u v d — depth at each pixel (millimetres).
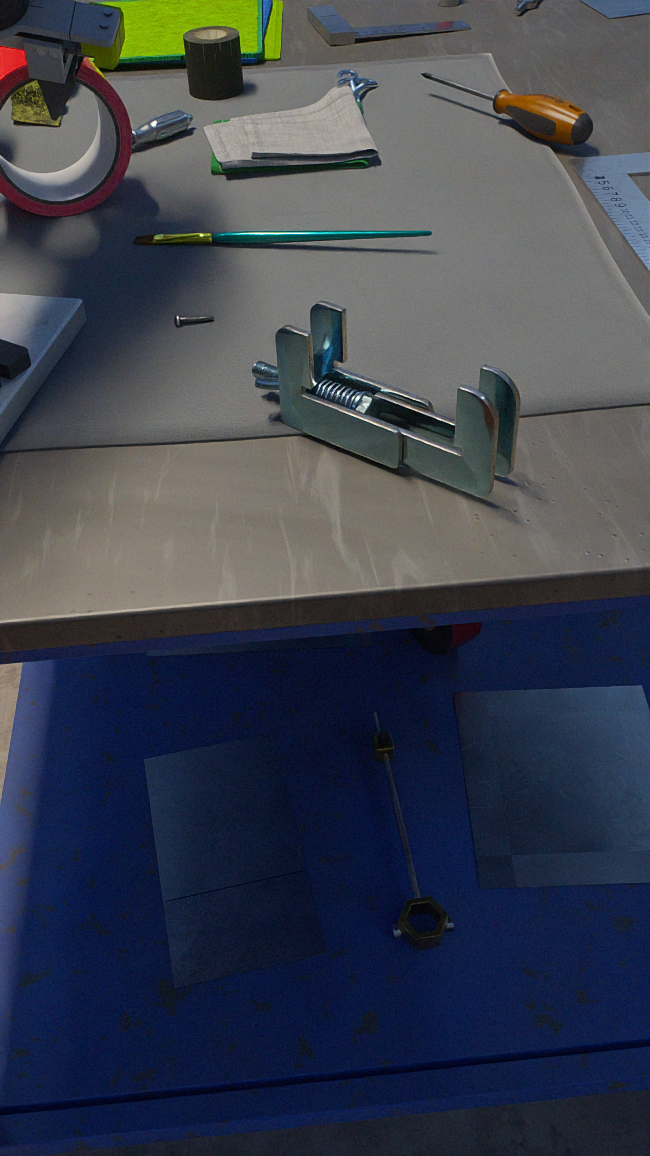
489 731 1327
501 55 1048
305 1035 1061
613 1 1158
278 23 1137
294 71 1024
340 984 1098
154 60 1042
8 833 1243
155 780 1289
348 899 1167
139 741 1335
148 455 590
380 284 715
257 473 575
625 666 1399
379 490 561
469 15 1143
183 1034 1065
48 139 919
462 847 1210
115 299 711
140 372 645
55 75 687
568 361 639
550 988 1087
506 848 1206
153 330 681
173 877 1192
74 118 953
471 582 509
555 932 1132
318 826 1236
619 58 1030
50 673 1423
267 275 729
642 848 1200
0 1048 1061
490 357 645
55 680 1414
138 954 1129
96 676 1417
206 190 832
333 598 506
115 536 541
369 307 693
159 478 574
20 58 740
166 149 895
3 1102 1023
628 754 1295
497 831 1222
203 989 1099
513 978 1096
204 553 529
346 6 1181
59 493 568
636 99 951
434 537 532
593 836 1213
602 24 1107
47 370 641
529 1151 1163
